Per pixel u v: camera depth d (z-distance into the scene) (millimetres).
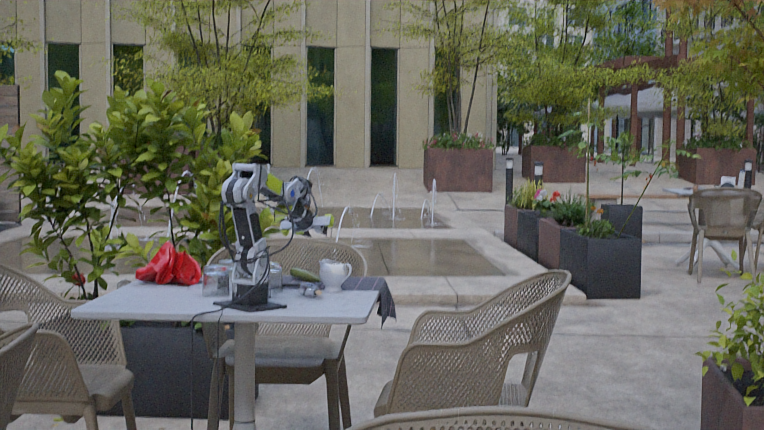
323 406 4940
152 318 2926
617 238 8514
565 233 9019
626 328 7057
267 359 3855
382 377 5547
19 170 4702
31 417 4696
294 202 3169
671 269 10291
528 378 3386
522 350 3011
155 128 4701
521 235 11190
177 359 4682
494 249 11215
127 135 4788
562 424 1598
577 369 5788
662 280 9476
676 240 12815
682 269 10294
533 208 11549
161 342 4683
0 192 13340
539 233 10302
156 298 3178
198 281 3479
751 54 3560
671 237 12810
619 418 4783
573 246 8733
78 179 4749
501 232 12721
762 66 3463
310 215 3227
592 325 7156
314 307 3042
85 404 3202
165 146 4708
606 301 8219
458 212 17770
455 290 8192
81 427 4545
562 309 7812
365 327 6992
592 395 5206
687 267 10066
